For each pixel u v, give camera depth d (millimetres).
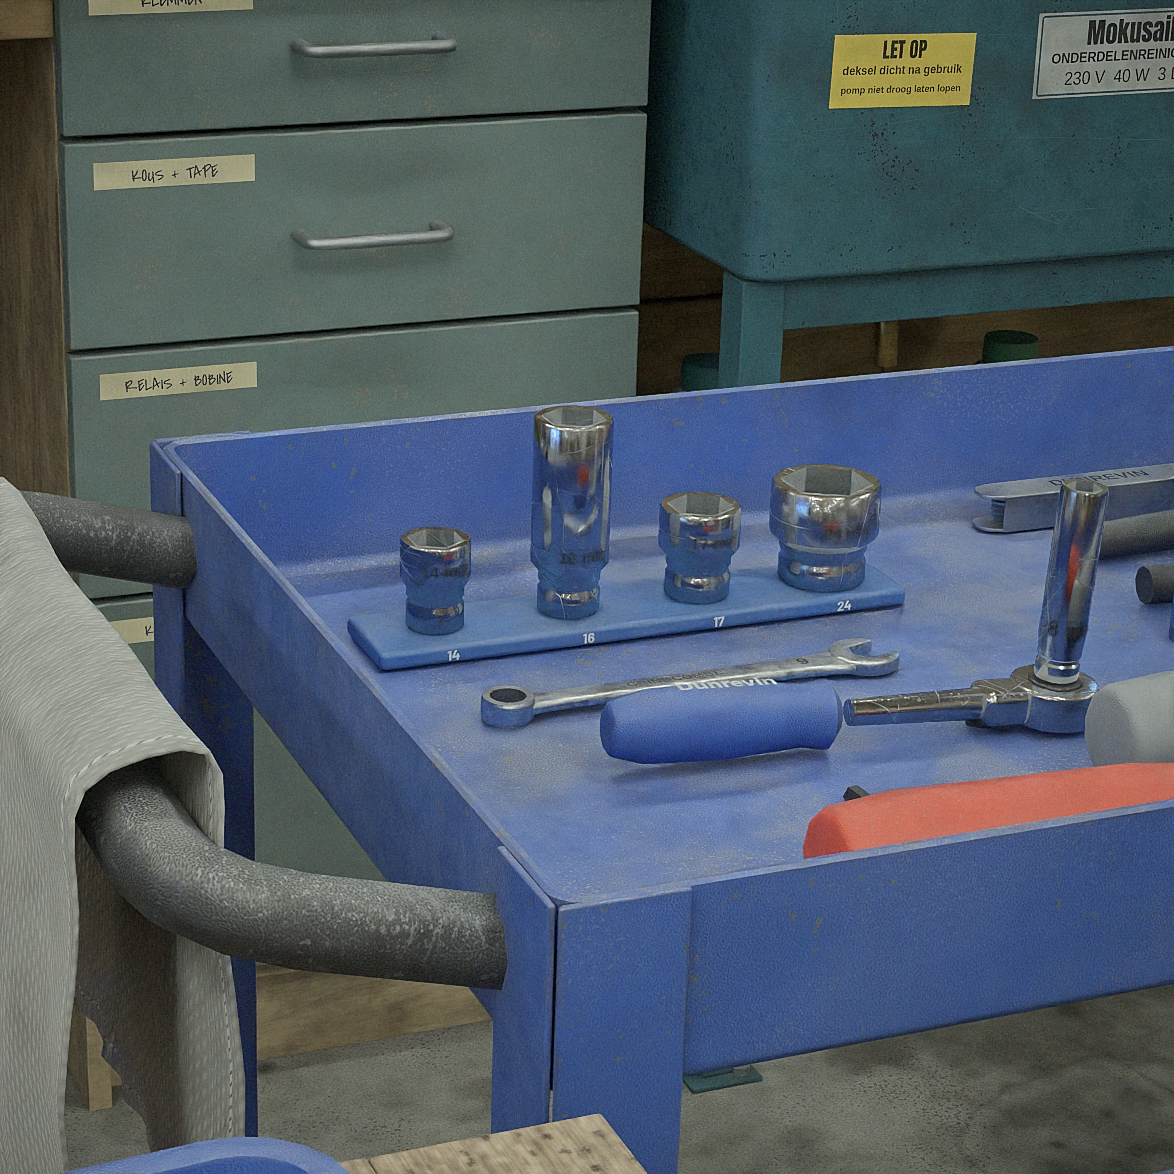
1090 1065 2292
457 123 2000
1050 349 2766
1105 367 994
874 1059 2291
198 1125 681
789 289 2039
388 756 694
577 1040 609
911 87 2000
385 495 904
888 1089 2248
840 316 2063
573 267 2071
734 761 779
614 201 2065
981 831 636
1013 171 2056
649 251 2564
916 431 973
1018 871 642
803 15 1949
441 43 1936
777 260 2007
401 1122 2181
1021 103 2039
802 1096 2235
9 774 668
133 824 616
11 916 673
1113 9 2042
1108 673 845
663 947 609
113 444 1982
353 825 727
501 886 622
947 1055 2300
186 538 843
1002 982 652
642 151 2060
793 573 881
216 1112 670
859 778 771
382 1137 2161
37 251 2006
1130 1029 2348
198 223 1951
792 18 1947
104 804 630
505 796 753
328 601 879
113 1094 2206
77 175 1908
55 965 652
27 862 664
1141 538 929
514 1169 567
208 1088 674
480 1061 2268
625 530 941
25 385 2096
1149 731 742
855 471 890
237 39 1918
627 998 610
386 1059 2267
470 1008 2318
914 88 2001
